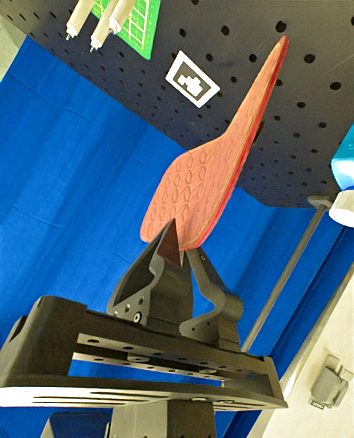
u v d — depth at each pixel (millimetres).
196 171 202
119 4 176
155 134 973
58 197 787
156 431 84
